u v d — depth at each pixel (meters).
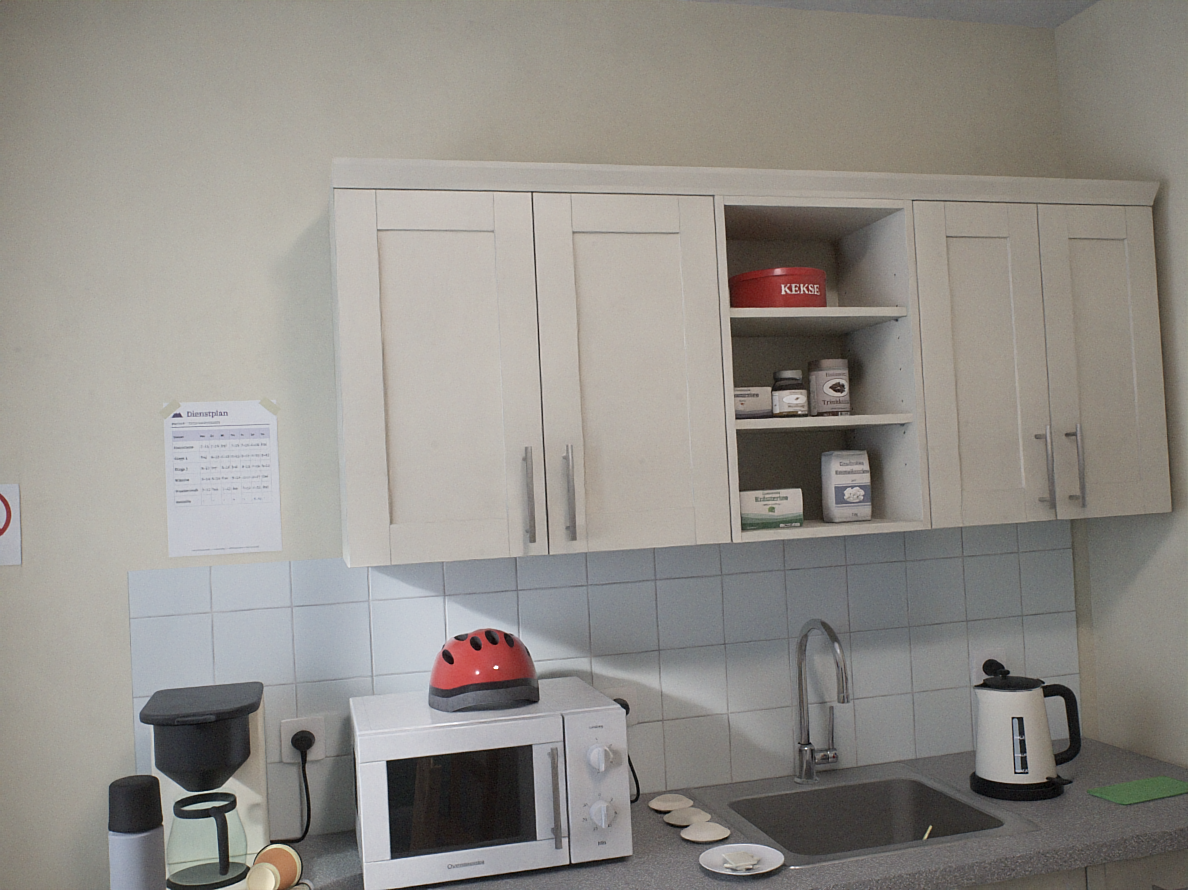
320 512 2.188
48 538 2.057
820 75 2.515
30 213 2.072
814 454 2.437
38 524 2.054
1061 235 2.275
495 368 1.964
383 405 1.902
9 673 2.030
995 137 2.629
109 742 2.070
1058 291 2.267
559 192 2.006
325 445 2.196
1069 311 2.272
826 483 2.257
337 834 2.154
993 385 2.227
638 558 2.349
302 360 2.191
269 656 2.147
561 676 2.295
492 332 1.965
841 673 2.169
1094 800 2.127
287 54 2.208
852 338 2.409
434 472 1.928
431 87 2.281
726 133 2.448
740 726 2.393
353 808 2.176
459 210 1.951
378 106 2.251
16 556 2.039
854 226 2.326
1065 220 2.279
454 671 1.956
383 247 1.921
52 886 2.034
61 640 2.056
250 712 1.809
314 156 2.214
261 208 2.183
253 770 1.938
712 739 2.375
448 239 1.951
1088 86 2.582
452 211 1.948
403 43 2.270
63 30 2.100
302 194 2.205
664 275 2.054
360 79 2.244
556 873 1.884
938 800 2.247
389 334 1.918
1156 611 2.441
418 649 2.222
